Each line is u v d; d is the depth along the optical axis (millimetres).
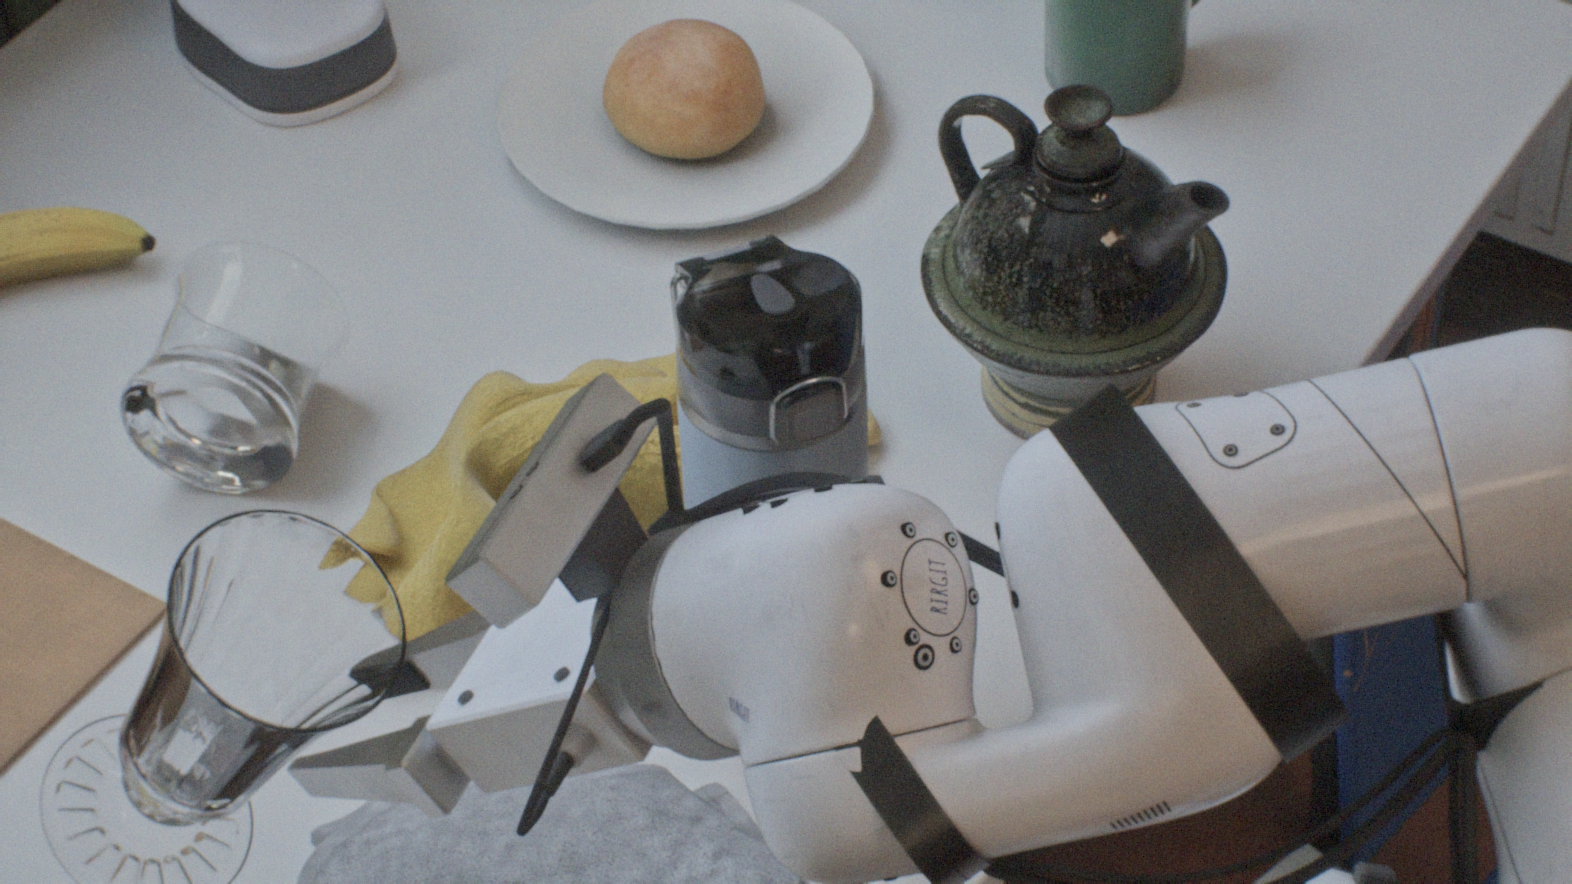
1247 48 1803
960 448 1589
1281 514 956
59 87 1810
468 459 1514
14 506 1580
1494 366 964
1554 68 1783
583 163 1740
